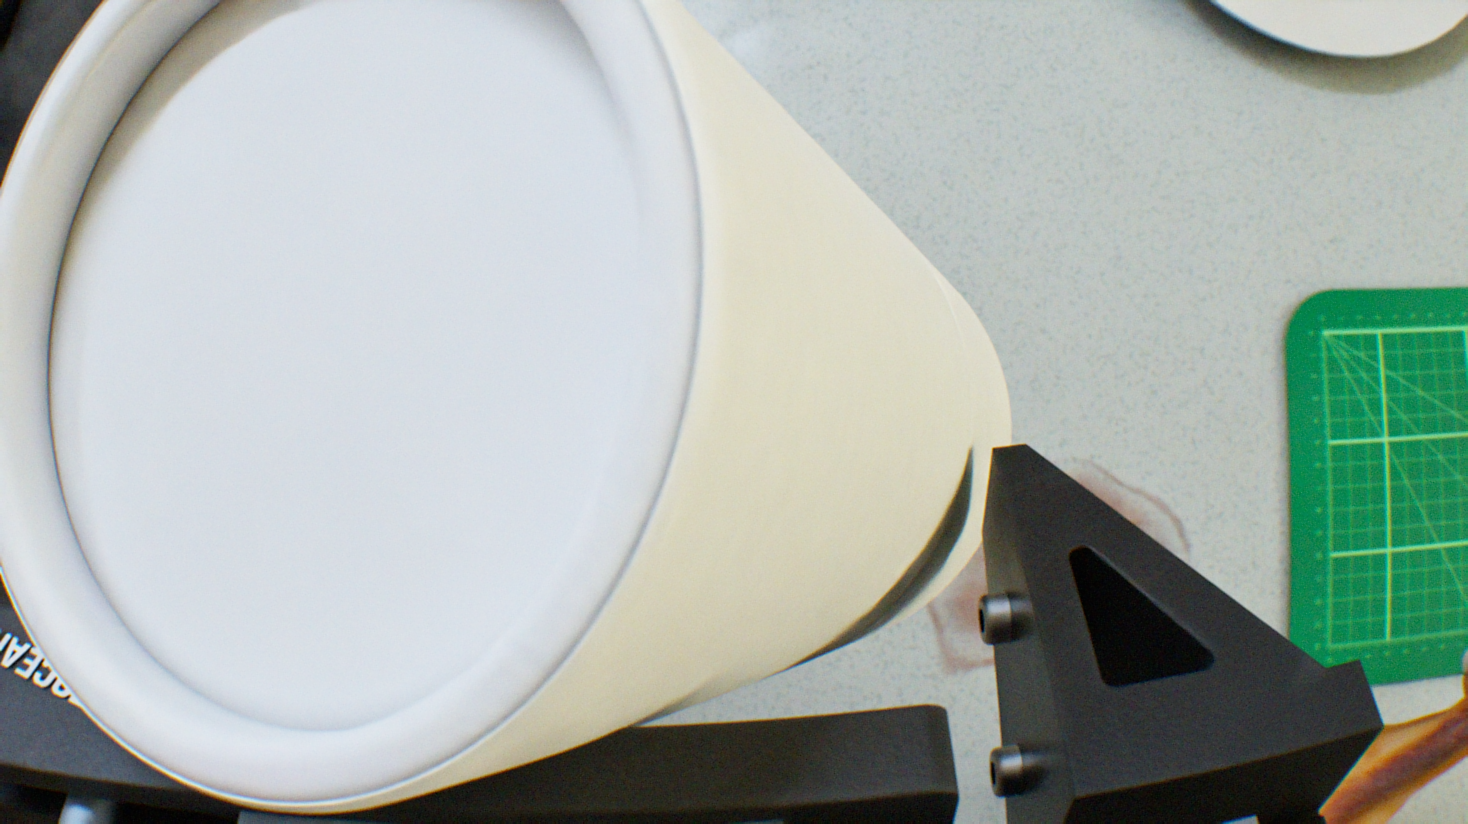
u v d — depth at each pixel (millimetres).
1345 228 462
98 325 84
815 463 72
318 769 57
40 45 1608
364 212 74
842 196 90
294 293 75
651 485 54
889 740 70
